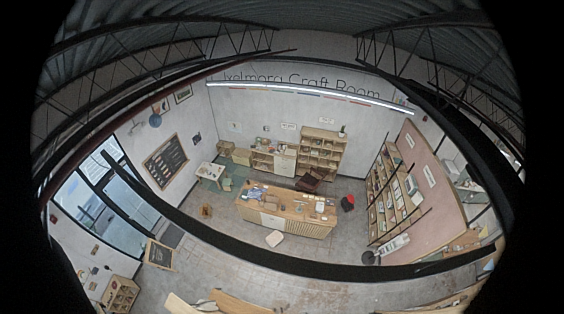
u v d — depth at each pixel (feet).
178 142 10.967
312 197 9.837
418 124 9.068
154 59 7.023
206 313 3.607
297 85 6.789
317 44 8.792
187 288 6.254
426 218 4.998
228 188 13.300
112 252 4.281
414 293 4.571
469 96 5.473
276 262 1.439
